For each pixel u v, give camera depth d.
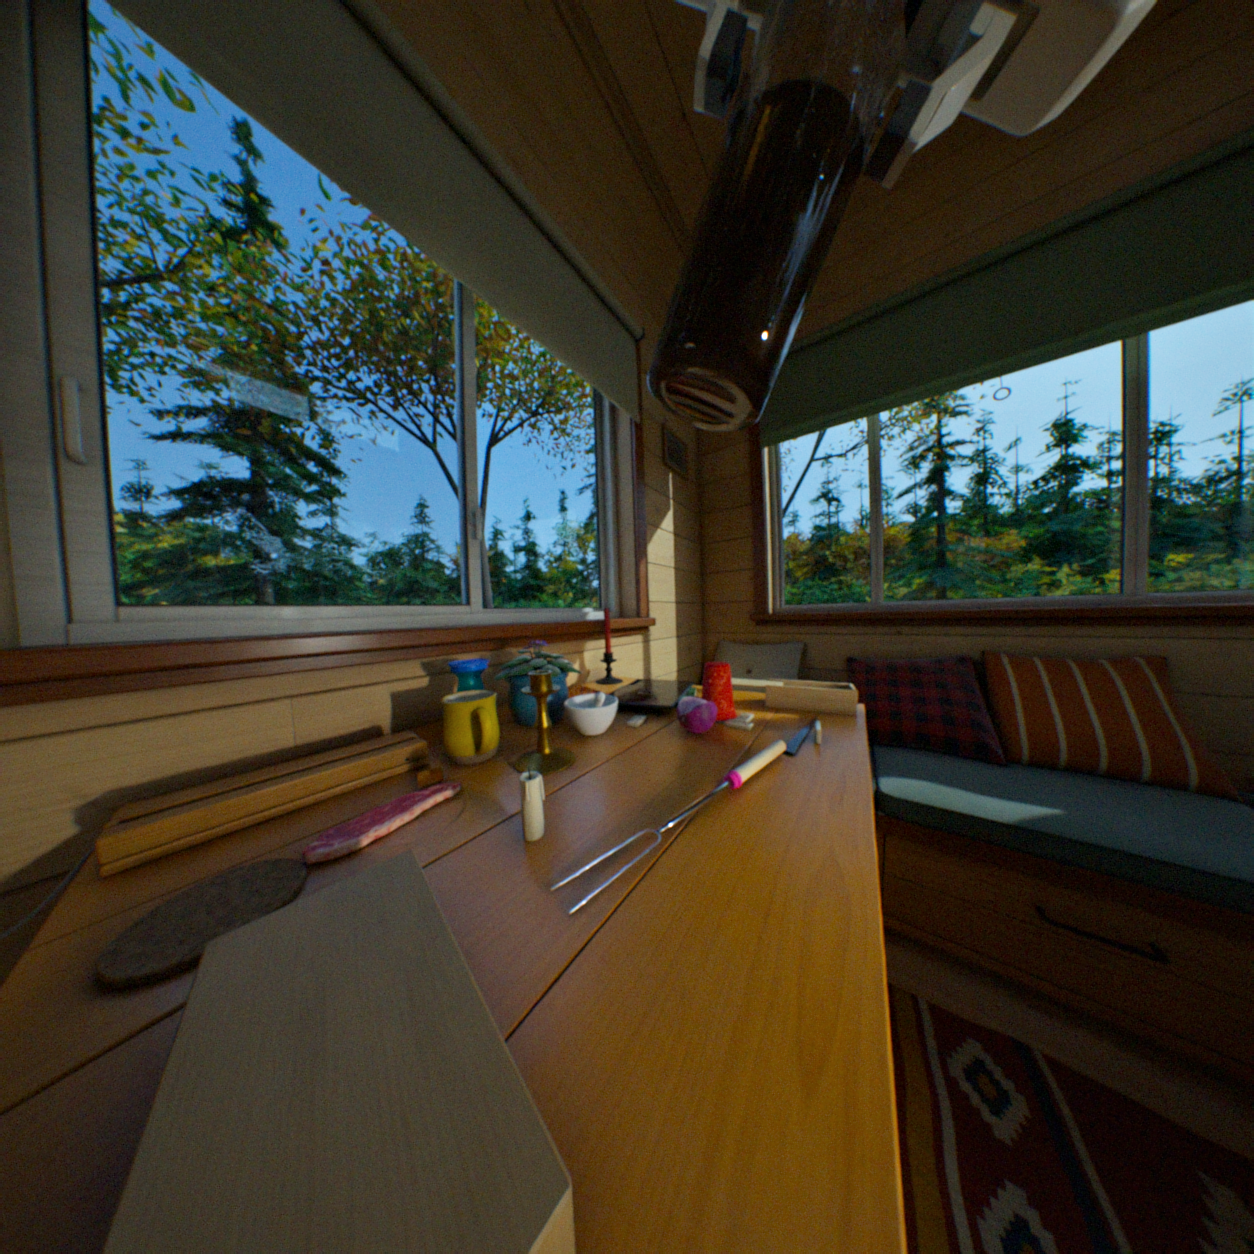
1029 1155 0.473
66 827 0.323
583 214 0.989
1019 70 0.108
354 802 0.354
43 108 0.344
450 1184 0.087
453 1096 0.105
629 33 0.971
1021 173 0.943
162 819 0.267
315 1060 0.114
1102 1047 0.591
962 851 0.702
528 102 0.808
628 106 1.125
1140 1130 0.486
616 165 1.132
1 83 0.319
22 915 0.303
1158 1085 0.536
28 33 0.332
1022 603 1.071
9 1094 0.125
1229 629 0.782
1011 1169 0.462
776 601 1.596
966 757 0.930
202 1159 0.091
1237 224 0.717
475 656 0.722
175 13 0.348
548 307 0.837
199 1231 0.079
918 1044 0.617
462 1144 0.094
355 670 0.541
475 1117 0.100
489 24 0.712
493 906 0.221
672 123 1.181
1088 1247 0.396
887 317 1.162
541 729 0.445
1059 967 0.625
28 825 0.306
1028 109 0.115
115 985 0.165
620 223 1.154
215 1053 0.115
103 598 0.390
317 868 0.256
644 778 0.402
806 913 0.208
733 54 0.113
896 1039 0.625
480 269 0.678
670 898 0.225
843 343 1.256
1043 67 0.106
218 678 0.406
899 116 0.110
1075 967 0.611
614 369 1.075
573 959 0.186
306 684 0.488
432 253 0.591
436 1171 0.089
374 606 0.641
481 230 0.677
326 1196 0.085
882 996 0.158
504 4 0.744
